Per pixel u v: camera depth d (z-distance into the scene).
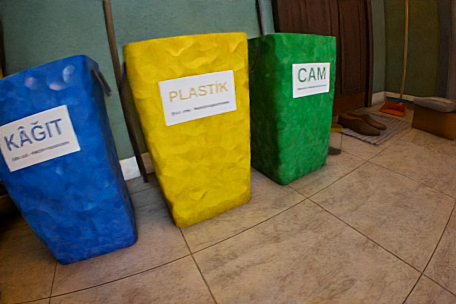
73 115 0.356
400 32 1.373
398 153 0.789
